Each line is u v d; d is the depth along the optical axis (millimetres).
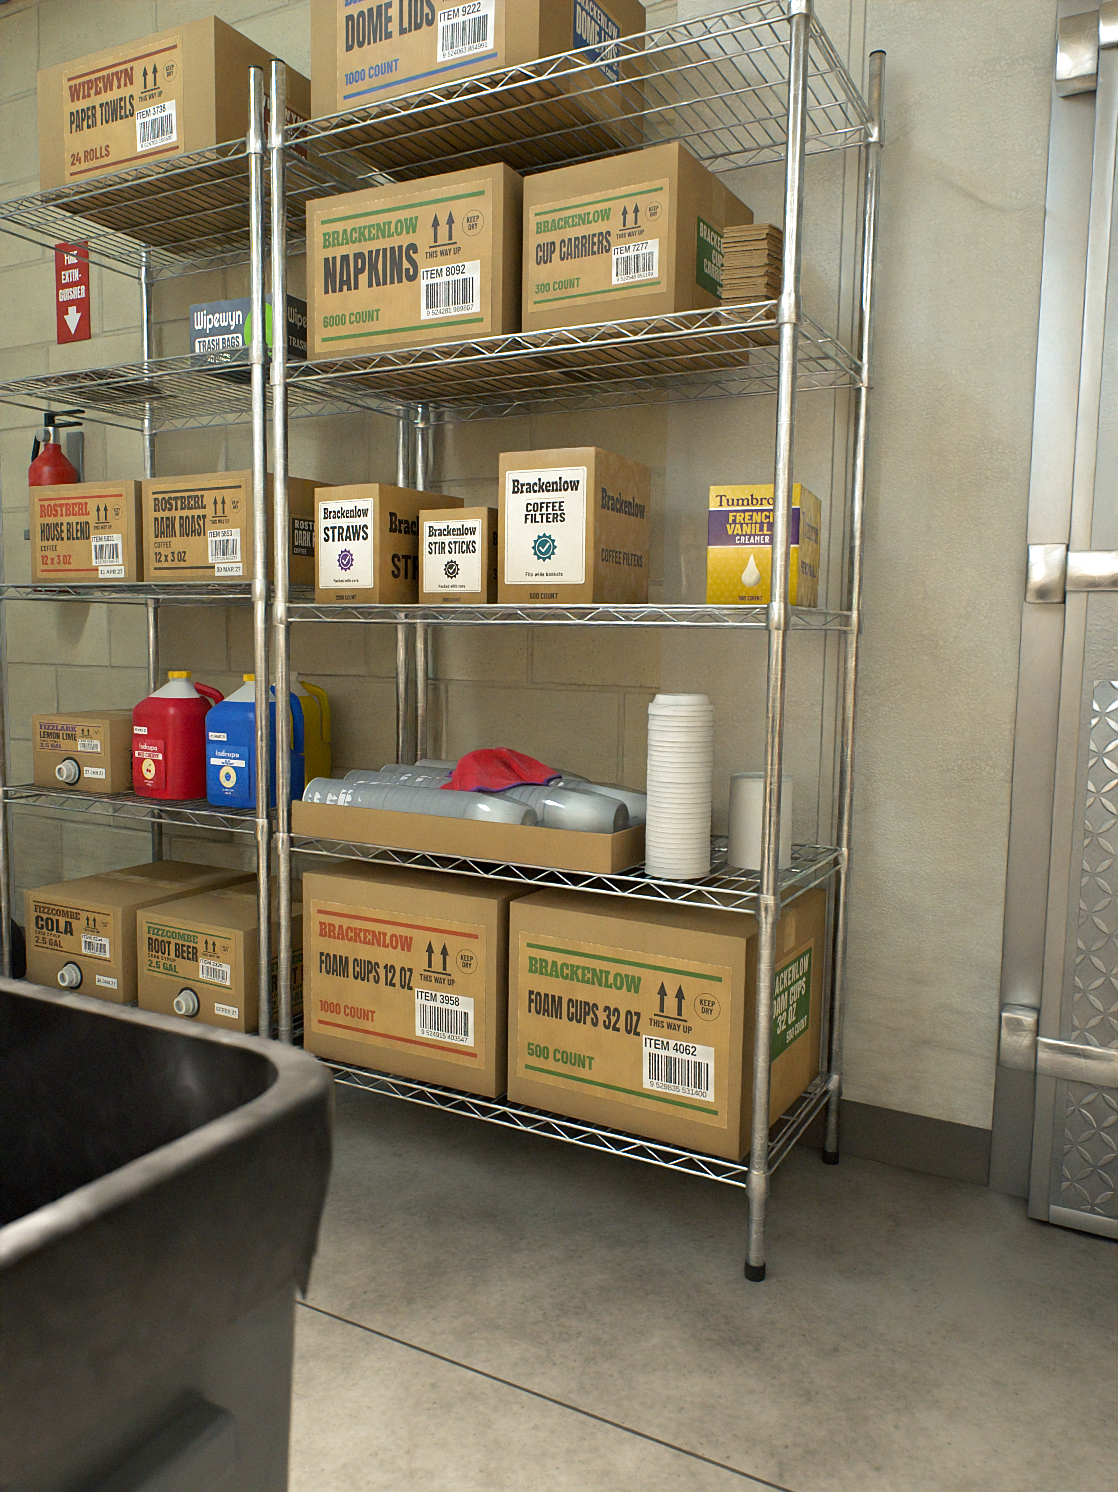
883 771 1911
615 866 1672
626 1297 1549
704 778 1639
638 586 1875
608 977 1699
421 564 1895
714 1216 1771
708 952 1611
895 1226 1750
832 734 1948
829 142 1869
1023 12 1716
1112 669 1638
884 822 1917
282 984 1982
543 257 1700
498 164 1705
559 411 2097
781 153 1908
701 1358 1421
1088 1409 1338
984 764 1832
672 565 2064
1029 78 1720
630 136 1854
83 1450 381
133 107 2046
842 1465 1240
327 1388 1352
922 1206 1813
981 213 1767
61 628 2880
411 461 2321
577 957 1724
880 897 1931
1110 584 1619
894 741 1898
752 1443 1272
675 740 1622
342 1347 1431
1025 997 1819
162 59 2005
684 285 1624
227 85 1981
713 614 1878
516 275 1757
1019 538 1779
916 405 1837
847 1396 1354
